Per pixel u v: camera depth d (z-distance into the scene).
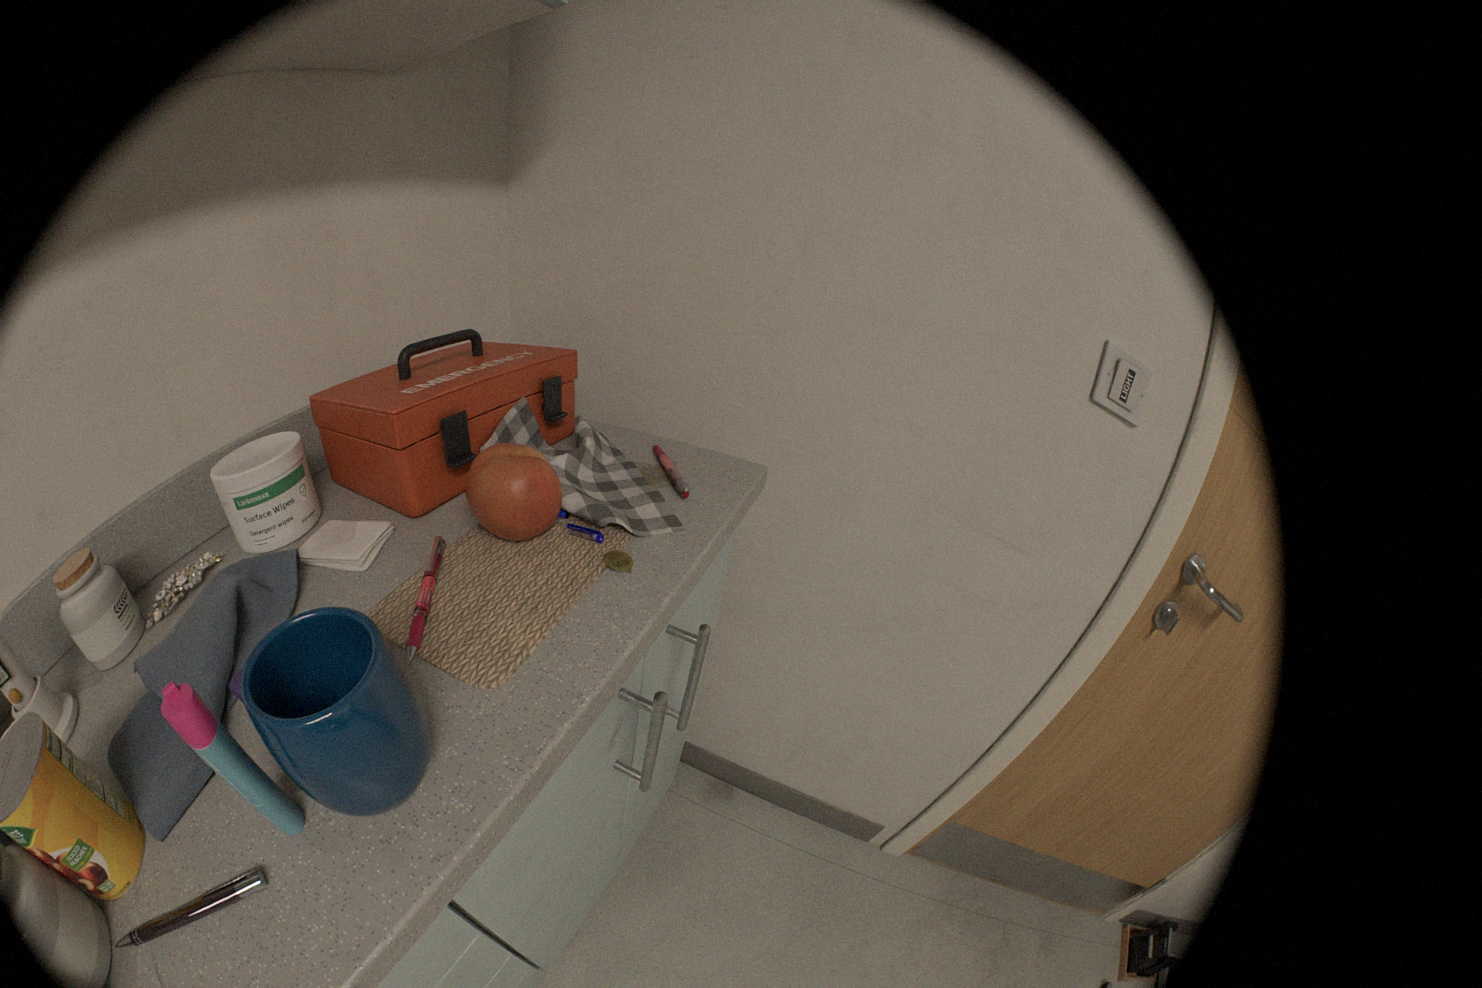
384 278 0.492
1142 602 0.380
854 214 0.383
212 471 0.343
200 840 0.179
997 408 0.421
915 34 0.155
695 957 0.825
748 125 0.364
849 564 0.671
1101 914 0.632
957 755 0.728
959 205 0.300
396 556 0.388
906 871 0.930
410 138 0.385
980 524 0.514
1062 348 0.321
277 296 0.378
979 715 0.659
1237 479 0.183
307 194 0.330
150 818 0.168
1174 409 0.236
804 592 0.745
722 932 0.867
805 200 0.403
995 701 0.626
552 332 0.708
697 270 0.535
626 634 0.324
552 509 0.373
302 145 0.279
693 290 0.556
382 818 0.214
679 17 0.269
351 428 0.407
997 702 0.625
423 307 0.571
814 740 0.921
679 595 0.374
